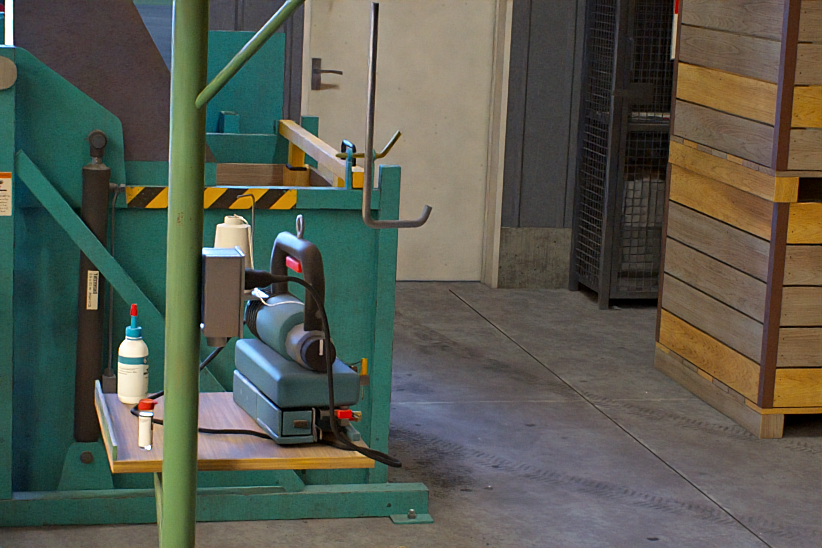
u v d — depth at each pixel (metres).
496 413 6.820
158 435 2.734
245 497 5.464
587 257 9.261
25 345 5.451
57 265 5.428
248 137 6.808
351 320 5.654
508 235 9.149
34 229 5.394
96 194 5.283
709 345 7.082
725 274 6.935
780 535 5.567
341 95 8.999
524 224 9.174
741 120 6.762
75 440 5.429
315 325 2.710
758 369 6.643
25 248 5.399
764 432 6.633
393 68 9.030
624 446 6.458
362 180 5.539
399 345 7.850
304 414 2.686
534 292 9.131
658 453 6.390
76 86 5.418
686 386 7.308
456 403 6.937
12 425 5.275
